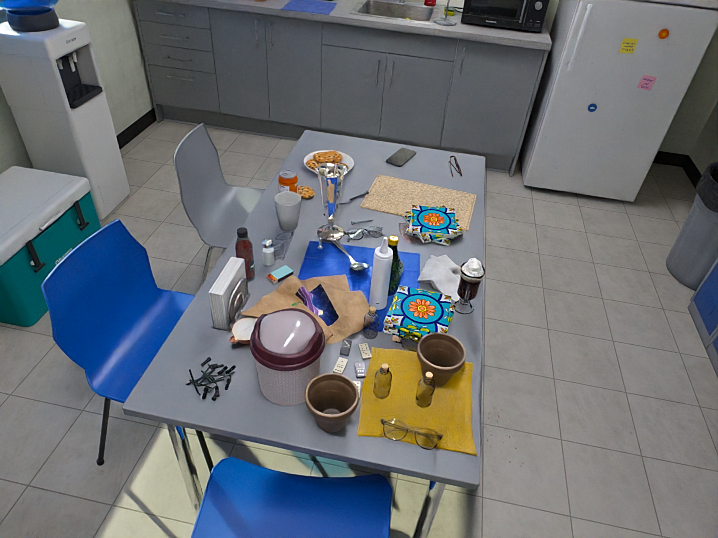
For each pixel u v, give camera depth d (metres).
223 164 3.463
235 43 3.380
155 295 1.761
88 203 2.481
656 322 2.560
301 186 1.882
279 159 3.569
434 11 3.366
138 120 3.672
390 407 1.187
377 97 3.426
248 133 3.841
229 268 1.331
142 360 1.604
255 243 1.626
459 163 2.134
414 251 1.652
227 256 1.567
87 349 1.512
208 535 1.205
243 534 1.223
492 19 3.115
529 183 3.425
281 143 3.754
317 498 1.304
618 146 3.160
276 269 1.537
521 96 3.246
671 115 2.990
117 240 1.587
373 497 1.299
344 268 1.561
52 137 2.564
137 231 2.835
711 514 1.816
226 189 2.321
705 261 2.654
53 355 2.149
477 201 1.913
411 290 1.429
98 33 3.112
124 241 1.611
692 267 2.727
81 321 1.493
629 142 3.132
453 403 1.207
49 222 2.227
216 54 3.451
